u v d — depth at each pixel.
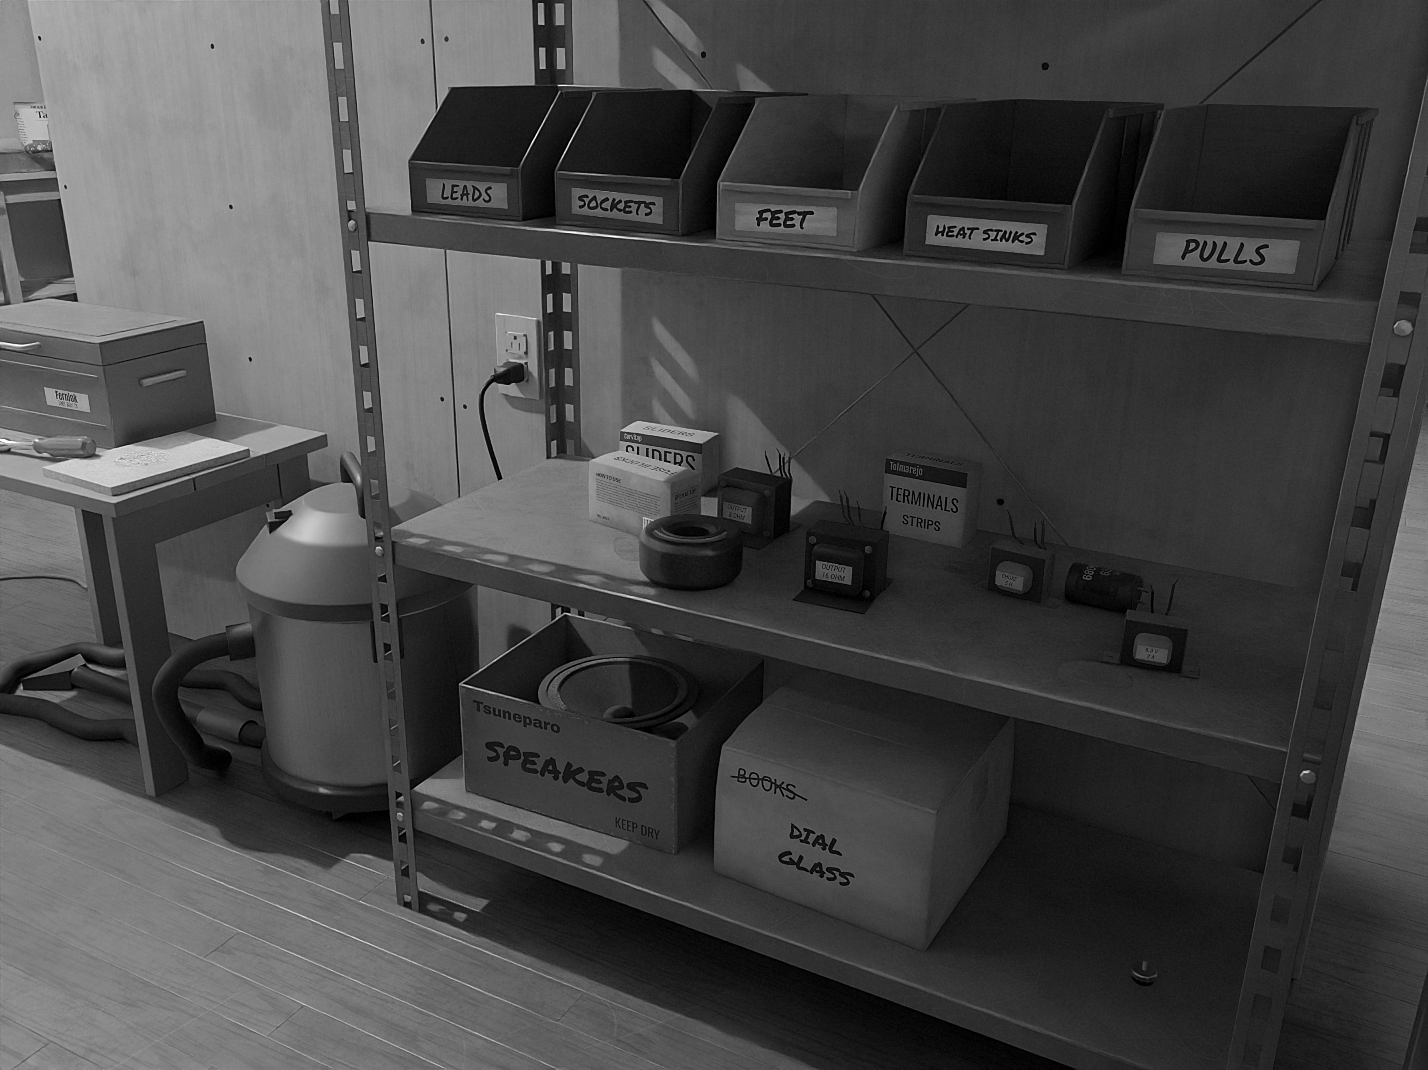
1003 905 1.398
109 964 1.511
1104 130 1.039
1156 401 1.384
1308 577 1.365
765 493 1.430
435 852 1.727
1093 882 1.440
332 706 1.675
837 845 1.337
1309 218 1.169
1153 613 1.163
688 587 1.306
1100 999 1.263
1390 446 0.920
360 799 1.715
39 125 4.282
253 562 1.677
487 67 1.655
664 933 1.576
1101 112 1.224
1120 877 1.450
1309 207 1.166
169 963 1.514
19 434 1.932
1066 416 1.435
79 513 2.204
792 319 1.559
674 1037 1.411
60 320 1.933
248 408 2.064
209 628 2.286
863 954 1.318
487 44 1.645
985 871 1.456
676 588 1.311
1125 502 1.433
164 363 1.911
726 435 1.653
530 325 1.742
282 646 1.663
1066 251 1.017
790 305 1.554
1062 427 1.441
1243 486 1.368
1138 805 1.538
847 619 1.253
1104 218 1.096
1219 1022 1.237
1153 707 1.093
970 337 1.460
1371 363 0.910
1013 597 1.311
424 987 1.480
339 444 1.992
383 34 1.717
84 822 1.783
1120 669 1.160
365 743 1.698
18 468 1.779
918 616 1.262
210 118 1.911
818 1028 1.428
